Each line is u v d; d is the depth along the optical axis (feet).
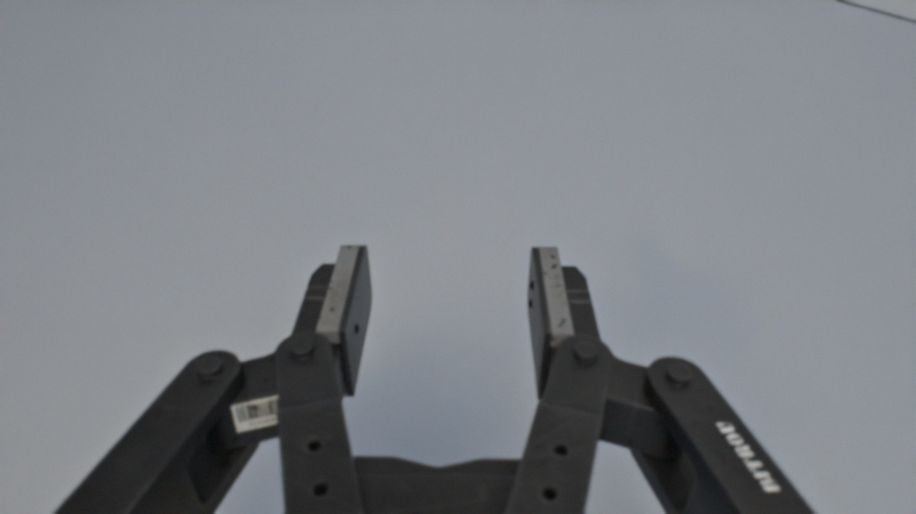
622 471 1.089
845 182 1.454
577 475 0.345
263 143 1.426
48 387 1.114
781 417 1.154
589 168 1.437
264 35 1.610
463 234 1.326
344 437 0.367
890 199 1.435
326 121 1.470
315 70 1.555
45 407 1.096
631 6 1.746
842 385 1.193
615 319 1.241
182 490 0.392
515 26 1.678
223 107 1.476
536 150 1.457
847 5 1.798
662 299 1.270
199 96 1.490
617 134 1.495
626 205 1.388
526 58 1.616
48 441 1.066
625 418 0.438
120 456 0.377
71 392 1.112
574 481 0.342
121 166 1.373
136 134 1.421
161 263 1.254
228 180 1.368
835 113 1.569
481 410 1.132
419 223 1.335
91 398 1.108
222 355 0.445
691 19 1.730
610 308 1.253
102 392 1.114
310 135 1.446
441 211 1.354
